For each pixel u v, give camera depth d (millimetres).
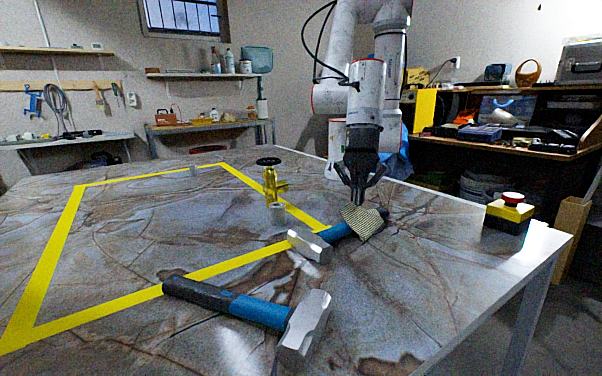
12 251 599
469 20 2372
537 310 638
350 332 370
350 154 626
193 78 2665
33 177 1180
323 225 668
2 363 343
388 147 934
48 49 1963
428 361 332
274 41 2994
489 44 2283
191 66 2629
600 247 1507
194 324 391
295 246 561
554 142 1628
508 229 598
